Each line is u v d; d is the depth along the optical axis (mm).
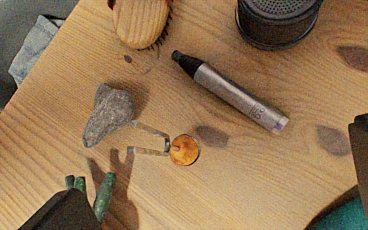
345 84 250
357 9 262
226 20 294
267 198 247
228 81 257
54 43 349
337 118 246
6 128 340
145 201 275
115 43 325
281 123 235
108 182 257
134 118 297
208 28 298
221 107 275
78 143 309
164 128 286
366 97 243
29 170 318
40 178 312
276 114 238
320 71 258
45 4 1070
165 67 301
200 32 299
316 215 234
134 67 311
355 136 55
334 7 267
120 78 313
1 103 1007
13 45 1113
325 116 249
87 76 325
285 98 261
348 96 247
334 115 247
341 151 239
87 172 298
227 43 288
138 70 309
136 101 301
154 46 310
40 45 1061
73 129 314
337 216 211
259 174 253
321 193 236
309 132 249
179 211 264
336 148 241
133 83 307
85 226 71
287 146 252
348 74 251
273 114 239
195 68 266
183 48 300
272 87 266
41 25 1071
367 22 257
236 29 289
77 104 320
